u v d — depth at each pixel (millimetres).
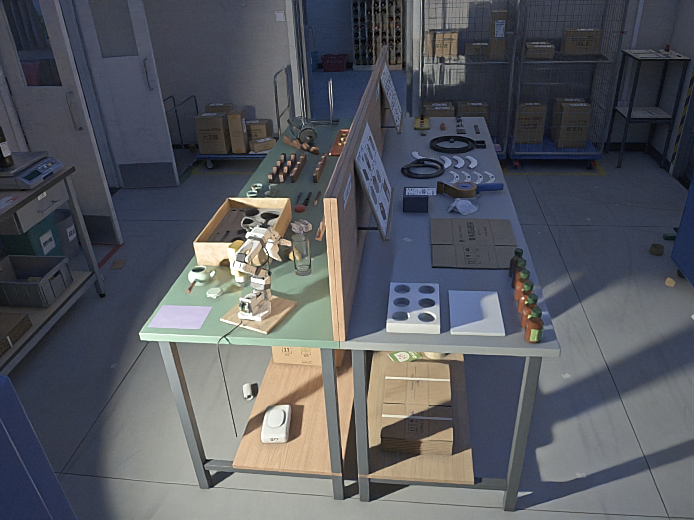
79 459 2332
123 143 4800
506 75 4826
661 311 3051
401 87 7961
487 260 2036
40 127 3677
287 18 5047
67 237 3829
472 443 2320
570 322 3006
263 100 5477
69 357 2938
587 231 3907
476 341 1645
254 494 2150
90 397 2663
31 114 3641
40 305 2987
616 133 5224
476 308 1774
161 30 5243
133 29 4323
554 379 2628
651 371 2639
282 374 2513
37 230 3460
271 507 2096
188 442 2045
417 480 2000
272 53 5235
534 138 5074
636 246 3691
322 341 1684
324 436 2184
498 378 2654
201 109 5599
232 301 1891
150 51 4407
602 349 2798
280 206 2413
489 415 2451
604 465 2186
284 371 2530
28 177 2757
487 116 5292
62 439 2434
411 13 4901
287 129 3622
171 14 5157
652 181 4632
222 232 2241
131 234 4198
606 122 4603
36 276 3239
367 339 1678
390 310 1741
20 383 2770
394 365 2411
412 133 3425
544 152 4802
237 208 2439
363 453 1960
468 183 2556
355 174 1838
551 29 4838
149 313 3267
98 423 2511
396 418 2142
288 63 5265
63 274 3126
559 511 2024
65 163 3781
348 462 2265
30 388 2735
